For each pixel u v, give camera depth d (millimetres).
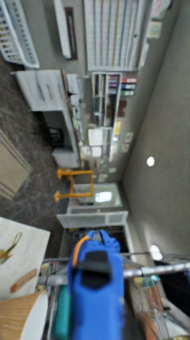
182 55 1032
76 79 1240
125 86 1376
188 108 1027
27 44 1125
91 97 1647
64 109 1384
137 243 2372
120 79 1308
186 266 345
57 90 1203
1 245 196
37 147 1579
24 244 261
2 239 200
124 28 1082
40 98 1259
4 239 204
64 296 319
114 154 2744
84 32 1095
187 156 1078
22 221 1183
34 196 1451
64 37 1006
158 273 335
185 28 956
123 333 577
